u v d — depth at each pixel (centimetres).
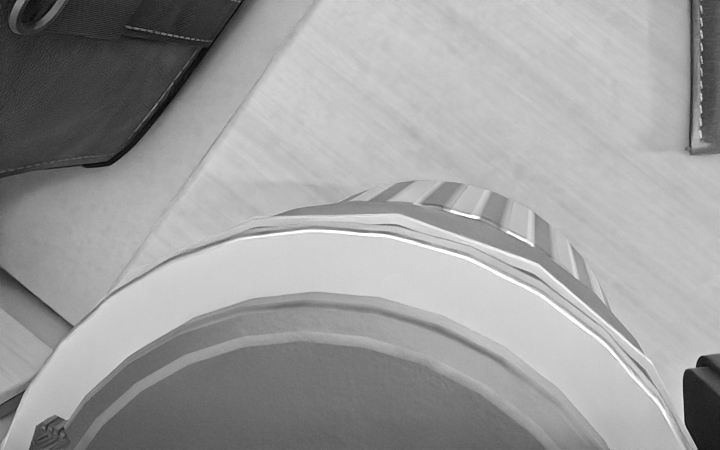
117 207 49.1
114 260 49.6
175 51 40.1
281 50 22.1
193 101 47.6
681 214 20.9
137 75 38.5
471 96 21.4
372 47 21.6
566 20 20.8
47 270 50.4
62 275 50.3
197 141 47.8
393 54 21.6
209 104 47.4
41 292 50.6
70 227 49.8
